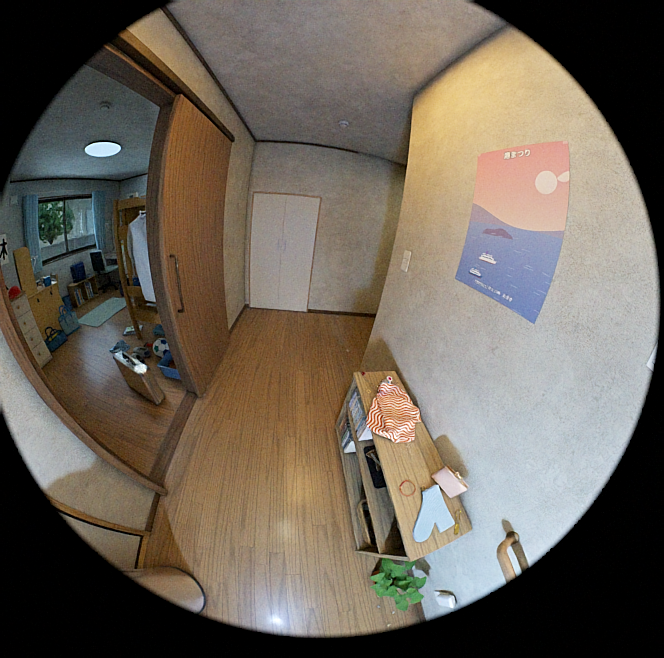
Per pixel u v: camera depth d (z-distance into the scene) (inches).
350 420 36.02
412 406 28.42
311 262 100.39
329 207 89.10
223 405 47.61
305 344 83.68
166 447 29.40
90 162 35.90
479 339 19.01
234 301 86.07
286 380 62.45
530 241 11.78
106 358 44.90
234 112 40.43
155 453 26.55
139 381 35.28
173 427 35.36
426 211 31.25
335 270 103.66
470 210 20.39
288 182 81.77
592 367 4.41
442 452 19.81
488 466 11.59
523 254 12.88
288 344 81.87
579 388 5.18
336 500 27.73
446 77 14.99
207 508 20.07
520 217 12.56
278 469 33.67
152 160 22.13
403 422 25.01
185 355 40.06
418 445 22.00
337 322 106.27
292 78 27.04
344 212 90.77
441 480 15.06
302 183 82.68
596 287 4.76
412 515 11.97
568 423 5.03
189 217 35.94
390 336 43.90
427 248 31.55
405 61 16.03
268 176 79.30
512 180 12.35
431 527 9.70
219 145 38.56
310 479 32.37
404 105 32.51
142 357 50.37
